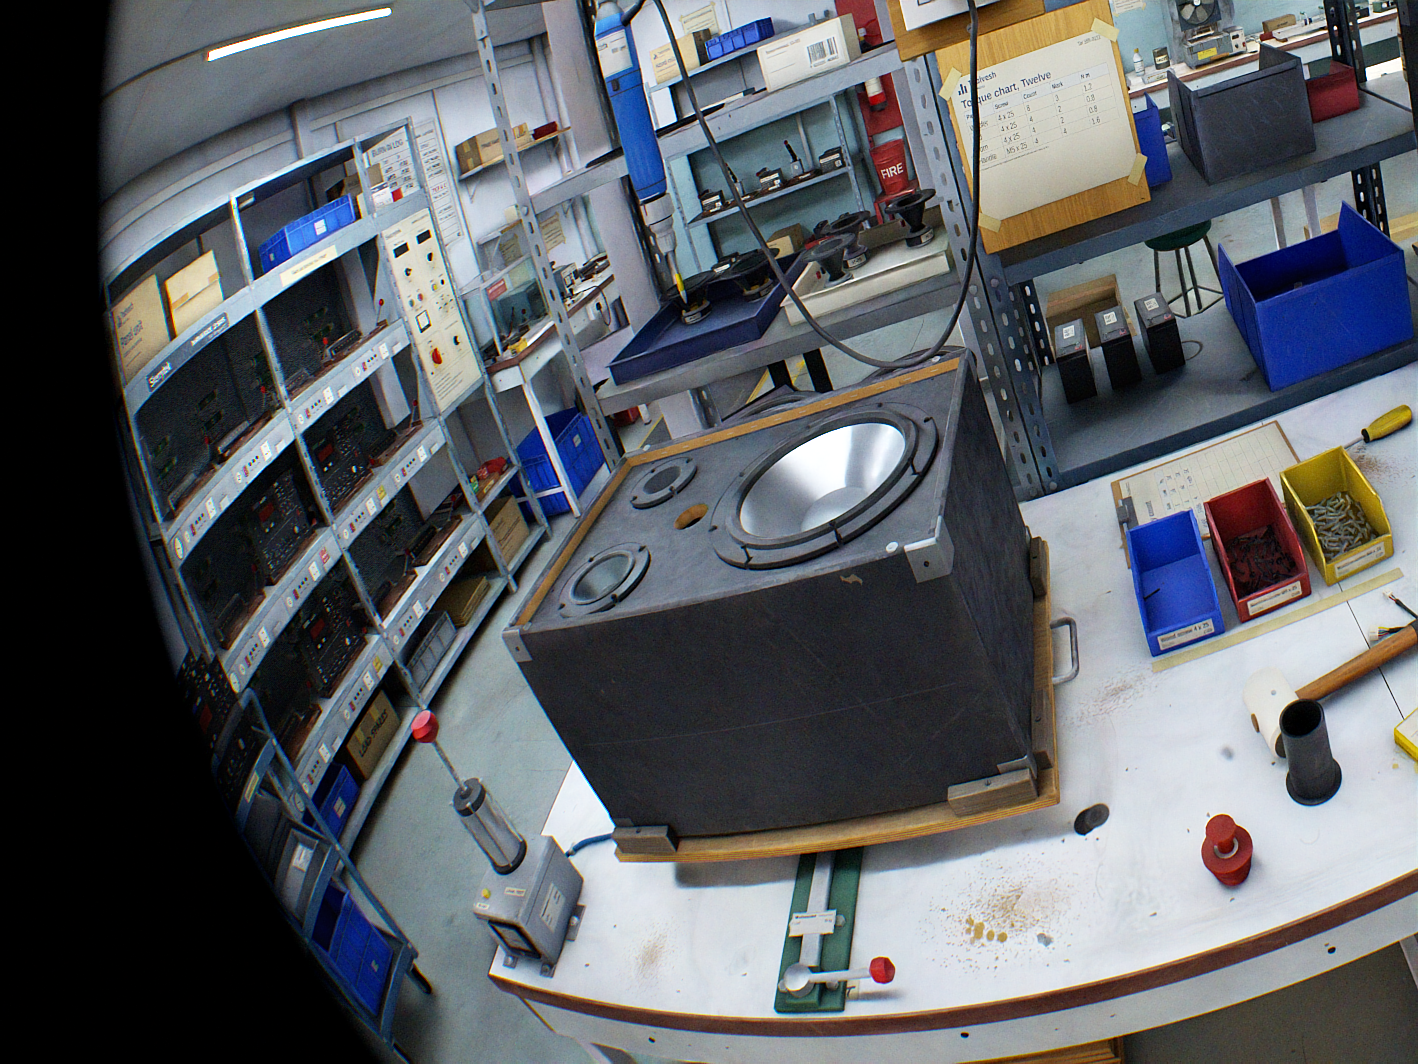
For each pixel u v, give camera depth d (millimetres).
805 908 724
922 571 731
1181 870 738
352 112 2759
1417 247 1845
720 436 1066
